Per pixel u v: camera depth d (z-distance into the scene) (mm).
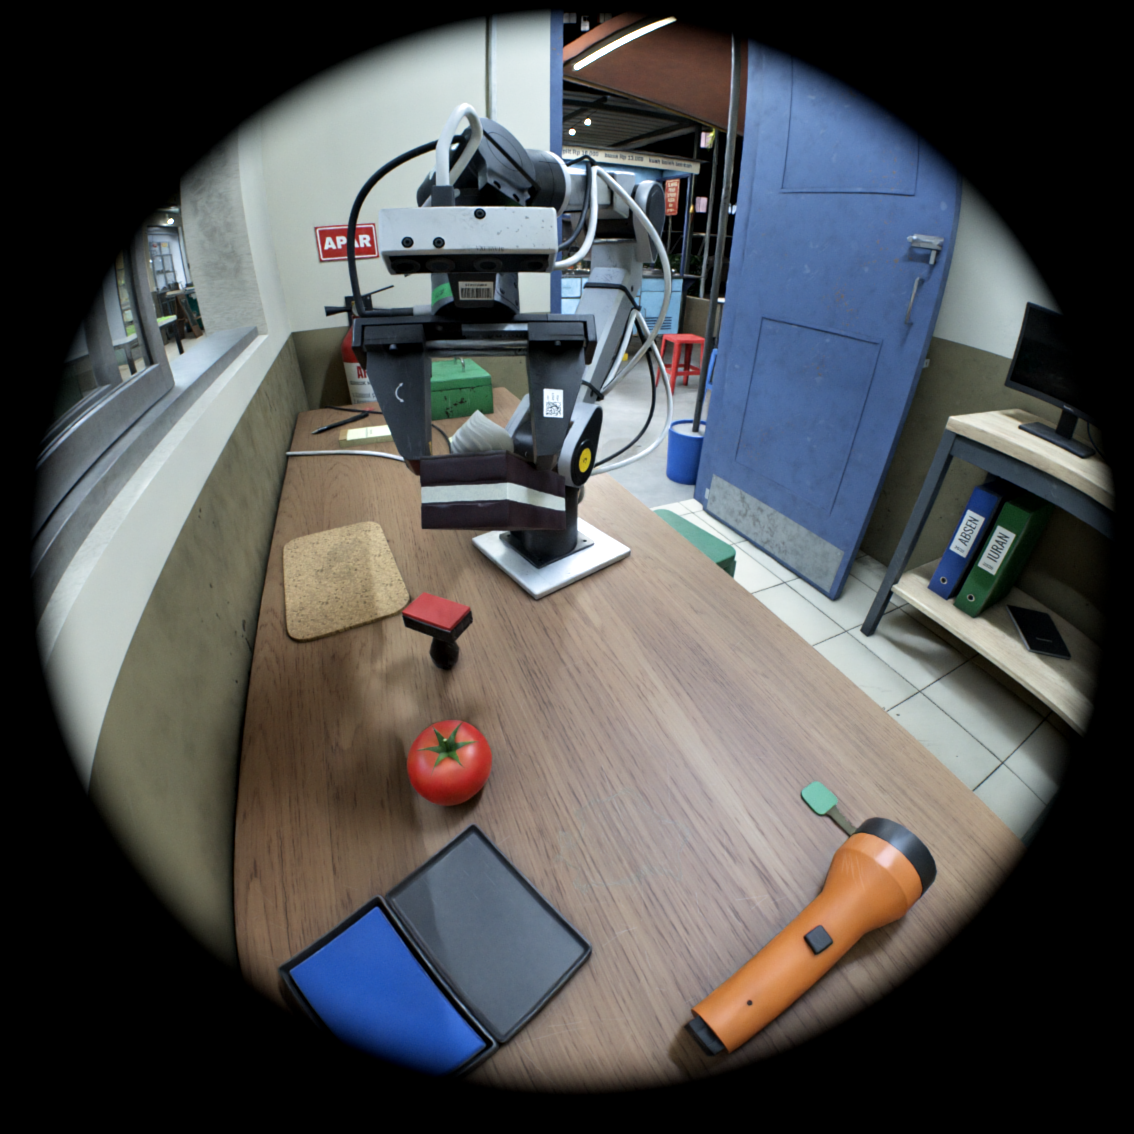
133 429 349
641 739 373
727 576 558
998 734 1187
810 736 374
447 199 228
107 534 247
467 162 271
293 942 242
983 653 1177
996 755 1130
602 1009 224
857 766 349
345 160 1070
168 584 308
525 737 374
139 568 272
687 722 387
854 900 232
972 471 1486
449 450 880
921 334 1179
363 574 545
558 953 246
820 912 233
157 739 245
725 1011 199
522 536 580
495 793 334
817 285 1425
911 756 353
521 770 350
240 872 273
